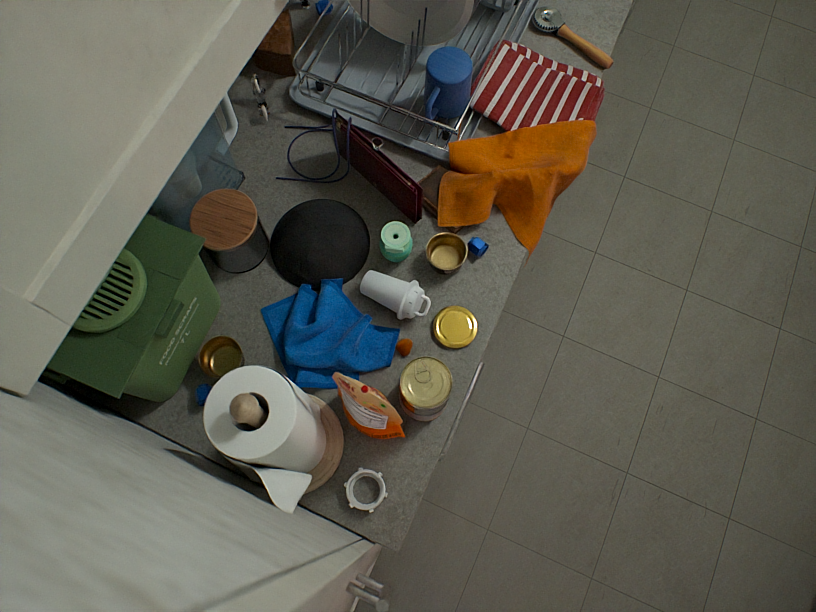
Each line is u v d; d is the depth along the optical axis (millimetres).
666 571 1733
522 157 1117
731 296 2010
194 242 849
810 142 2209
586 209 2115
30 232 440
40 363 495
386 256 1032
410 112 1049
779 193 2138
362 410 845
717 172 2165
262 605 223
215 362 998
